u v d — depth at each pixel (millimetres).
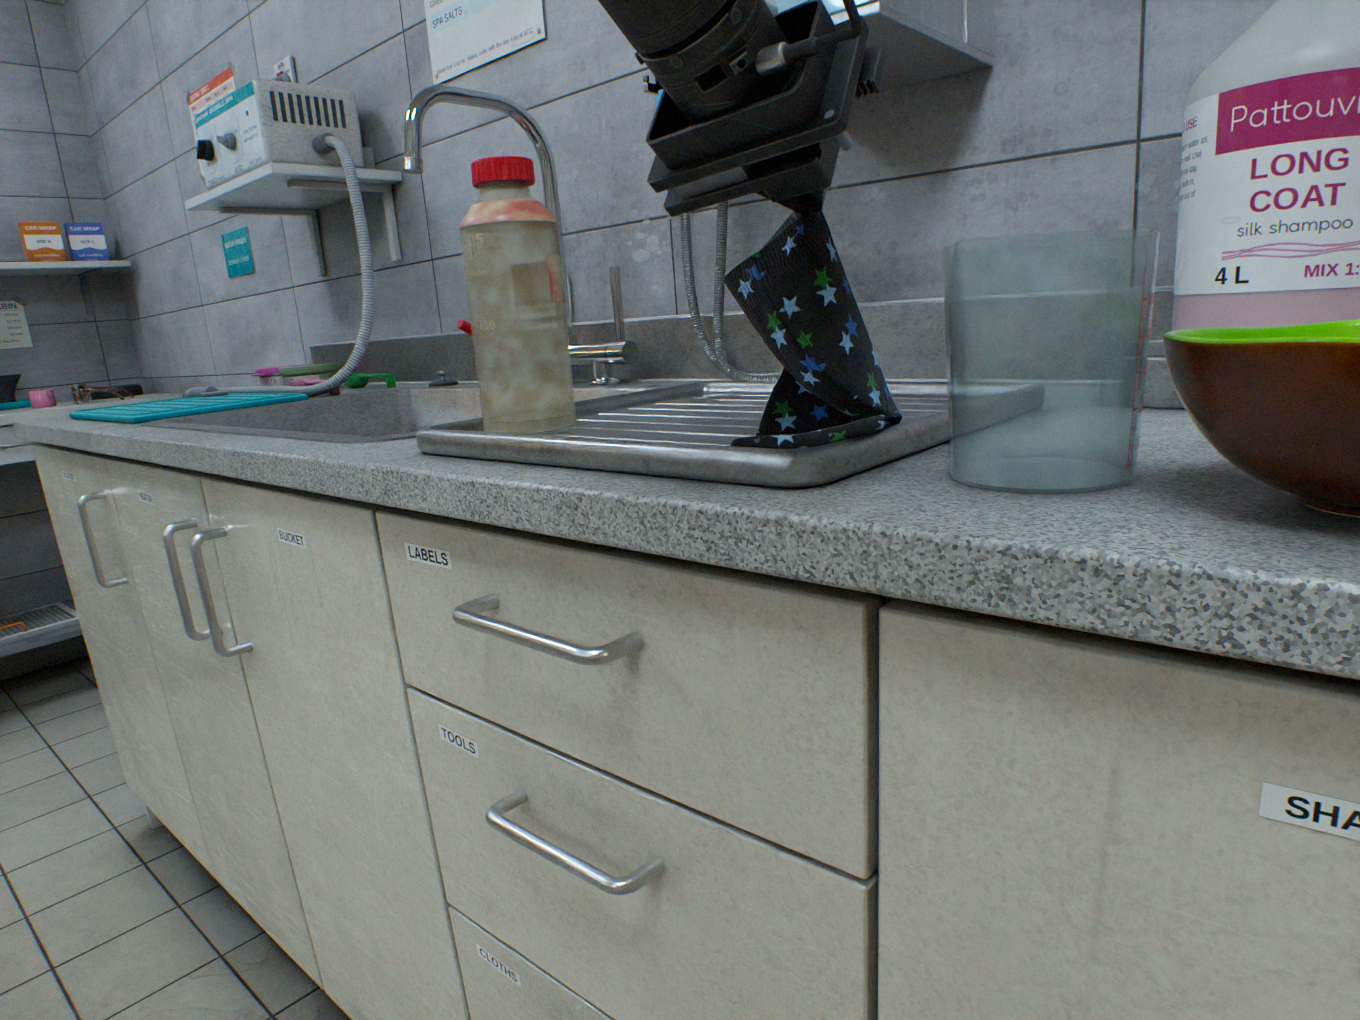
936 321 919
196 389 1591
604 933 601
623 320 1173
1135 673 310
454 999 820
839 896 439
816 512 375
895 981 427
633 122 1152
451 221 1473
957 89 860
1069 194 817
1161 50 734
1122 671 313
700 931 525
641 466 484
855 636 391
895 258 954
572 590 523
